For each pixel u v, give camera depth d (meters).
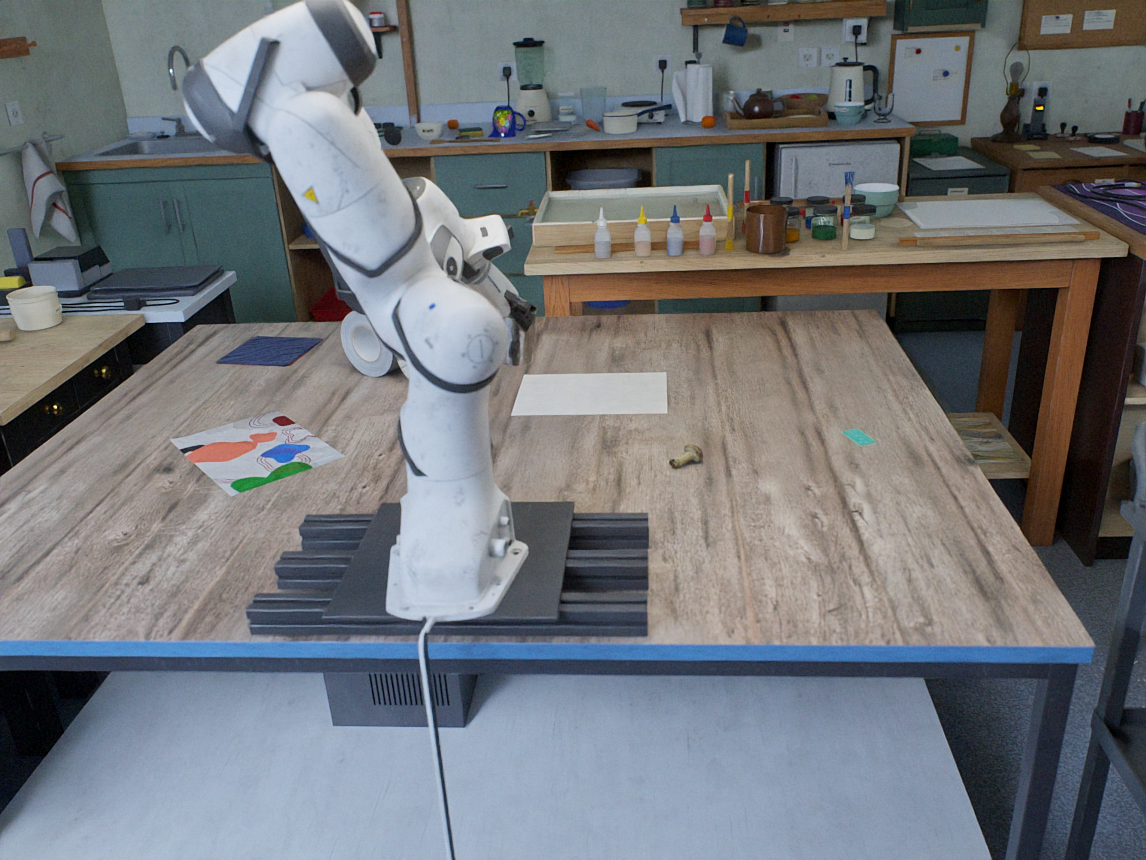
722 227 2.563
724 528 1.473
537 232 2.595
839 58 4.465
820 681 1.938
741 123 4.029
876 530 1.447
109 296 2.704
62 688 2.343
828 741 1.788
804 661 1.235
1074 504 2.711
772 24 4.421
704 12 4.232
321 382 2.098
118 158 4.152
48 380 2.164
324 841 1.634
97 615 1.343
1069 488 2.741
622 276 2.506
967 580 1.320
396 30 4.517
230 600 1.361
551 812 1.667
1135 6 4.299
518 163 4.078
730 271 2.485
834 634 1.228
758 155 4.013
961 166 4.140
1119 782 1.965
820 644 1.211
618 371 2.074
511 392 1.996
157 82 4.670
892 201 2.676
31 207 3.910
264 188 4.178
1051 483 2.675
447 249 1.411
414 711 1.857
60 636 1.303
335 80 1.081
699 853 1.575
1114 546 2.665
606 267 2.453
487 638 1.255
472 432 1.234
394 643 1.257
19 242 2.814
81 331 2.464
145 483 1.701
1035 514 2.716
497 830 1.638
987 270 2.449
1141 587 1.303
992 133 4.562
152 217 4.265
